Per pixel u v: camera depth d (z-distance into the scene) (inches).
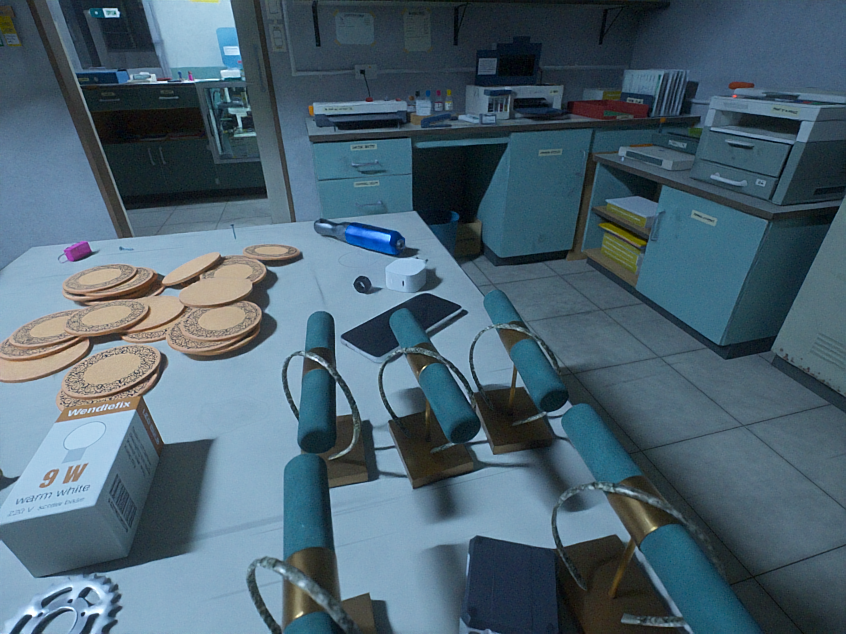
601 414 58.85
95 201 93.36
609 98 101.59
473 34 96.07
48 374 20.00
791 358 62.50
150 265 30.74
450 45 95.99
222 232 36.40
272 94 91.79
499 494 14.39
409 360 14.19
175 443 16.45
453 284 27.63
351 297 26.29
